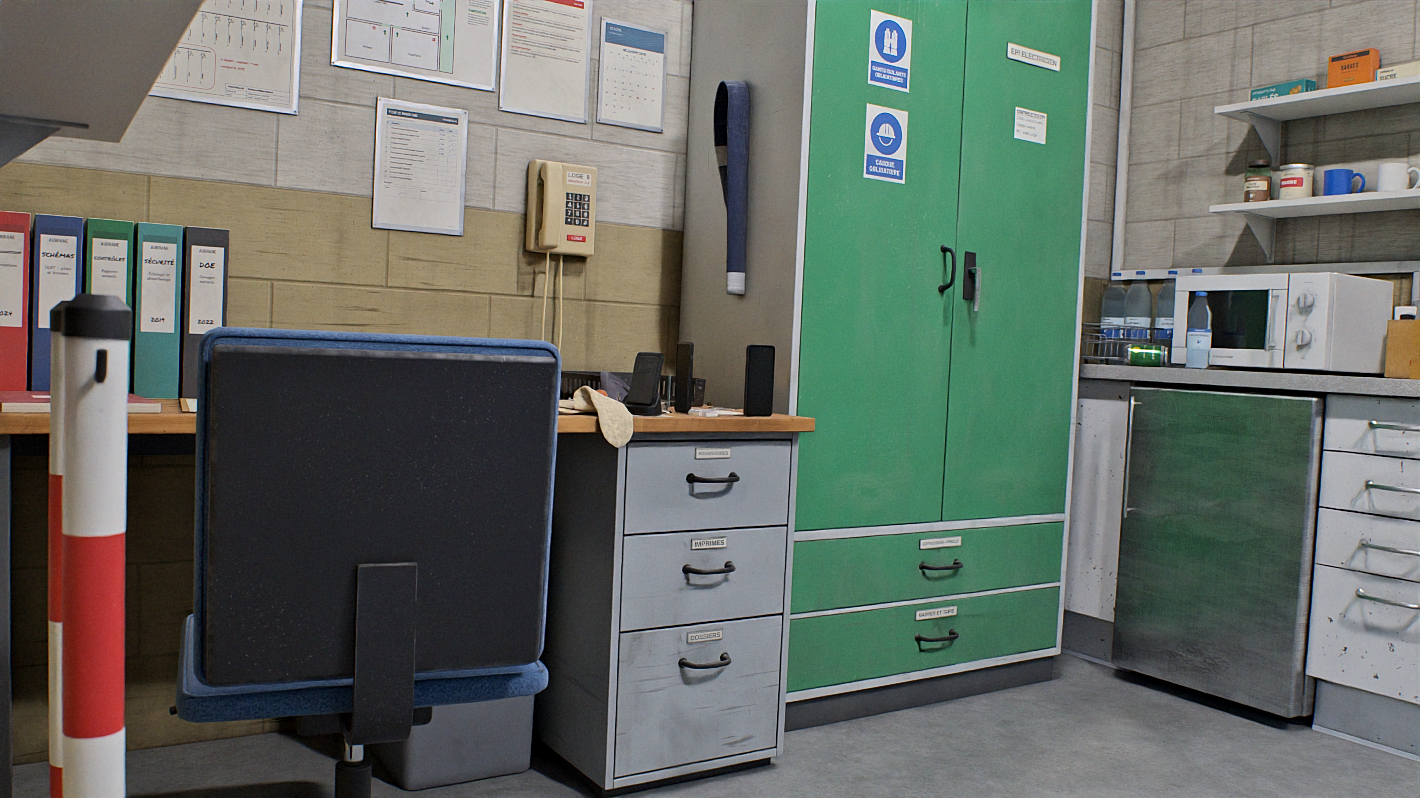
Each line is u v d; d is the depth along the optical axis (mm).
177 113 2234
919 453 2740
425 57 2503
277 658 1284
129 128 2187
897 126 2634
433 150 2528
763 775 2319
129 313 750
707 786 2247
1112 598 3190
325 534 1287
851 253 2581
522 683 1468
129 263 1940
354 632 1317
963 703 2864
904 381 2697
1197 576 2916
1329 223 3218
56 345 1015
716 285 2771
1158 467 3023
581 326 2768
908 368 2702
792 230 2508
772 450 2294
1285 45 3333
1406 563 2502
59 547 1022
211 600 1245
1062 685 3058
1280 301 2922
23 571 2132
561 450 2306
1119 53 3836
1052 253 2962
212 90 2263
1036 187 2912
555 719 2318
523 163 2656
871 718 2717
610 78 2762
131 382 1999
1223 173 3511
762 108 2613
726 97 2691
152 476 2253
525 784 2211
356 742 1337
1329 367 2839
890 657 2731
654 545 2153
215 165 2281
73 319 727
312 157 2388
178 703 1305
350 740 1340
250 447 1238
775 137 2568
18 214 1840
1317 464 2675
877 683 2713
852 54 2547
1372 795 2308
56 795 1034
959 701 2880
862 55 2563
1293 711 2693
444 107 2536
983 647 2912
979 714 2779
